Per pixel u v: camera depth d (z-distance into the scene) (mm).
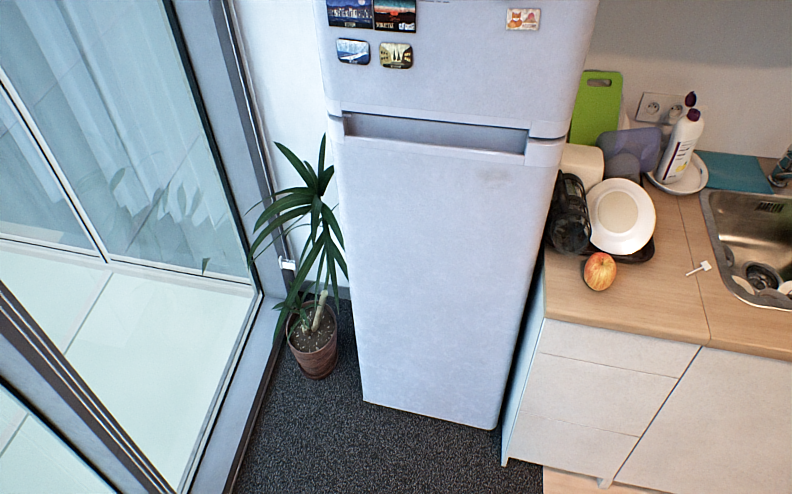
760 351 1141
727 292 1222
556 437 1627
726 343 1150
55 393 1011
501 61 970
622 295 1234
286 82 1686
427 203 1251
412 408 1976
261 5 1528
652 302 1218
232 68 1604
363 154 1198
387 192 1259
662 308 1206
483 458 1925
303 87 1682
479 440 1967
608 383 1372
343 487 1888
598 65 1448
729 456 1466
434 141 1172
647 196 1308
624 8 1333
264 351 2170
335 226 1657
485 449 1945
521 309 1449
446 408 1910
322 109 1721
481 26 936
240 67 1665
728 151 1521
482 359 1641
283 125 1808
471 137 1142
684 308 1202
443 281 1433
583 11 881
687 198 1418
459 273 1394
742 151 1510
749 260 1468
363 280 1519
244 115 1715
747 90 1393
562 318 1227
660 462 1579
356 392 2113
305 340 2058
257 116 1811
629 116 1525
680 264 1281
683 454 1518
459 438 1975
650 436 1495
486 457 1926
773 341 1137
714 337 1151
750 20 1282
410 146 1150
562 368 1377
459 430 1994
